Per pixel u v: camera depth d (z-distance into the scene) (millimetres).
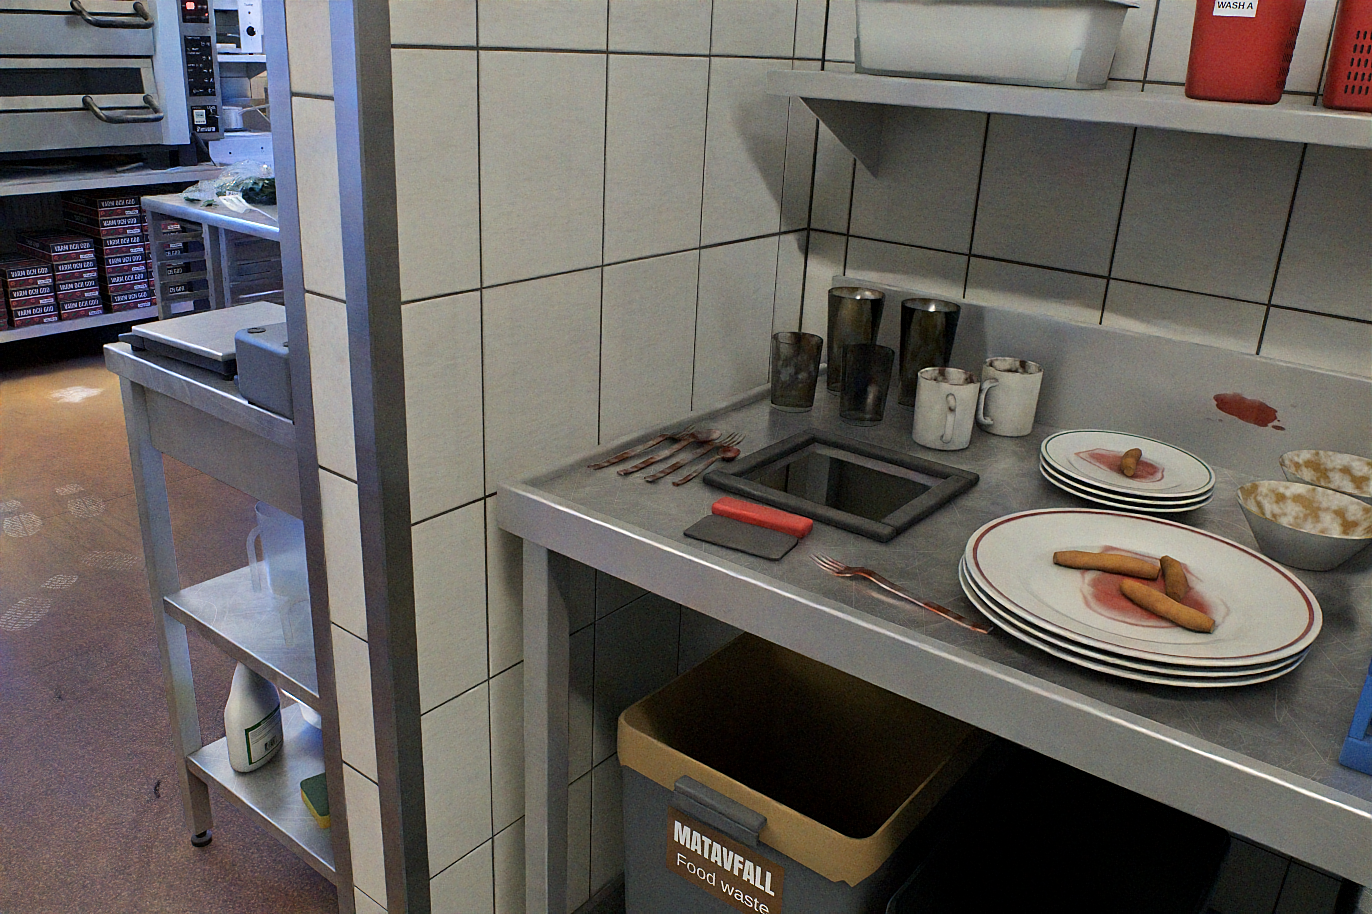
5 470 3397
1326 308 1297
